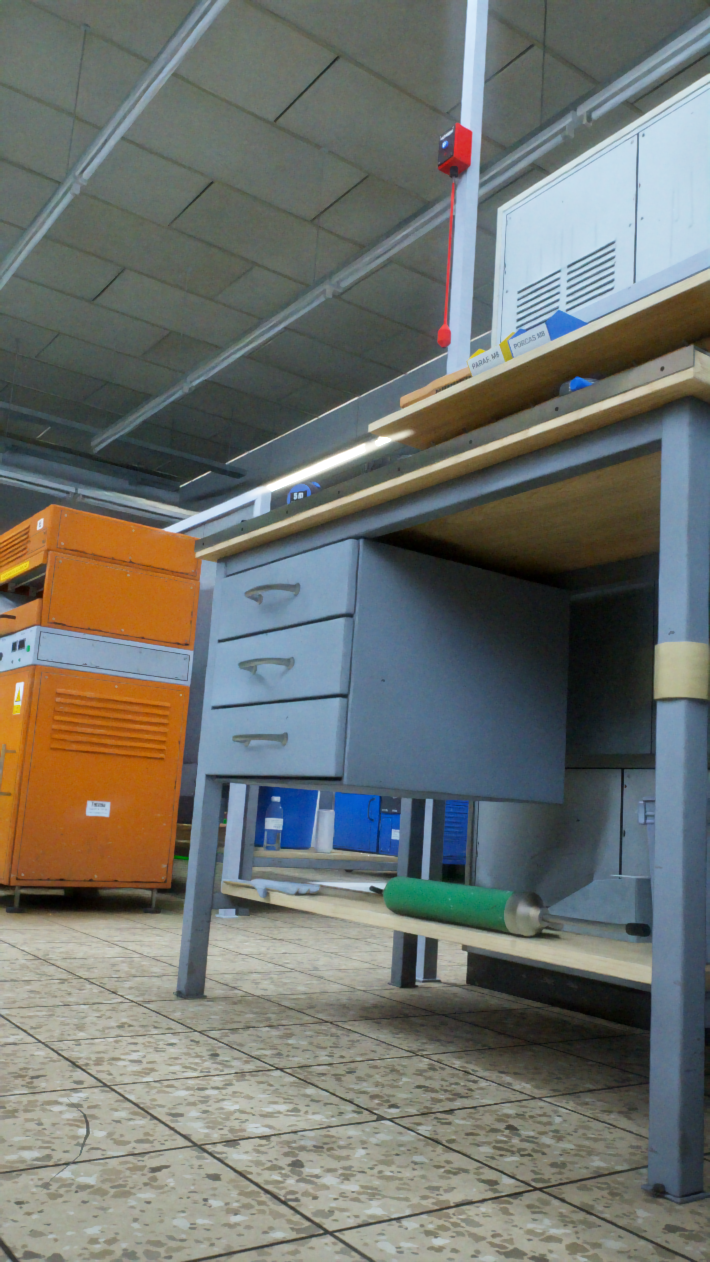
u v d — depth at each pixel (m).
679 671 1.101
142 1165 1.012
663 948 1.069
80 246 6.266
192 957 1.915
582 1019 1.958
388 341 7.237
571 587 1.962
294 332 7.180
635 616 1.970
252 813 3.483
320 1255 0.834
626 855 1.979
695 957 1.061
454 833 6.039
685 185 2.119
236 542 1.937
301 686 1.723
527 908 1.340
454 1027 1.798
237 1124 1.164
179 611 3.436
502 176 3.928
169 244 6.175
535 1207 0.971
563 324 1.939
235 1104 1.241
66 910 3.209
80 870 3.155
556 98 4.717
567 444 1.306
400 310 6.783
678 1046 1.037
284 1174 1.014
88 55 4.649
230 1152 1.068
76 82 4.831
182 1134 1.115
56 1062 1.380
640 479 1.439
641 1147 1.181
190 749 3.729
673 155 2.159
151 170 5.463
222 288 6.653
